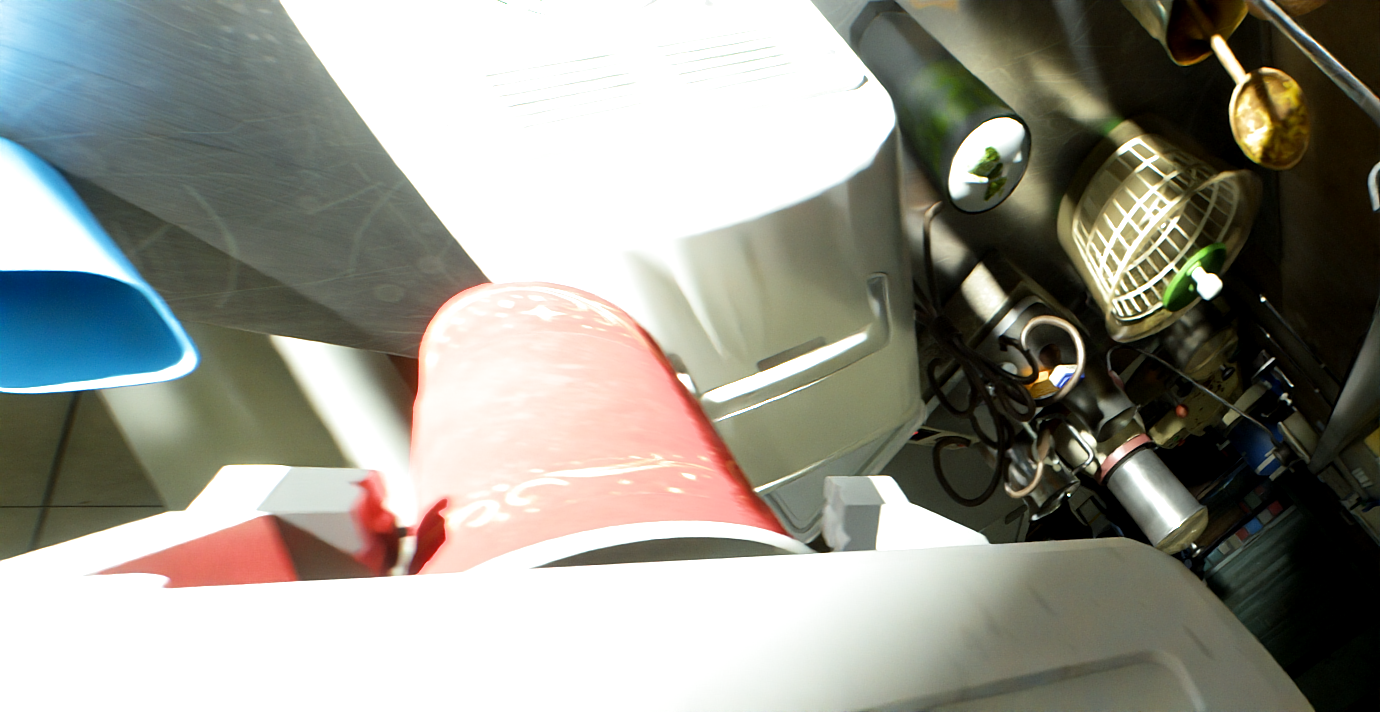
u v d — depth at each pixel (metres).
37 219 0.245
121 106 0.277
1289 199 0.983
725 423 0.309
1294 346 1.868
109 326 0.281
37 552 1.079
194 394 0.841
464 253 0.405
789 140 0.235
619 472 0.115
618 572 0.084
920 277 0.707
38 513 1.037
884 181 0.269
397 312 0.407
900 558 0.106
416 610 0.069
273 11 0.282
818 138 0.240
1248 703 0.101
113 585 0.069
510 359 0.131
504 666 0.067
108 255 0.255
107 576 0.070
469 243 0.205
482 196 0.194
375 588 0.070
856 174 0.255
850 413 0.364
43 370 0.264
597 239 0.211
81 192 0.288
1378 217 0.765
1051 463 0.817
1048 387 0.919
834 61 0.248
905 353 0.364
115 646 0.057
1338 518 4.425
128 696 0.054
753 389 0.303
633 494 0.111
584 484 0.110
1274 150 0.548
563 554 0.096
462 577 0.076
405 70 0.197
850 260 0.284
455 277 0.412
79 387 0.268
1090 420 1.065
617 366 0.141
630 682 0.070
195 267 0.331
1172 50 0.482
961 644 0.092
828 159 0.244
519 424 0.119
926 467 1.682
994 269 0.732
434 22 0.206
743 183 0.229
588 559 0.166
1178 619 0.117
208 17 0.273
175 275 0.329
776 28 0.246
